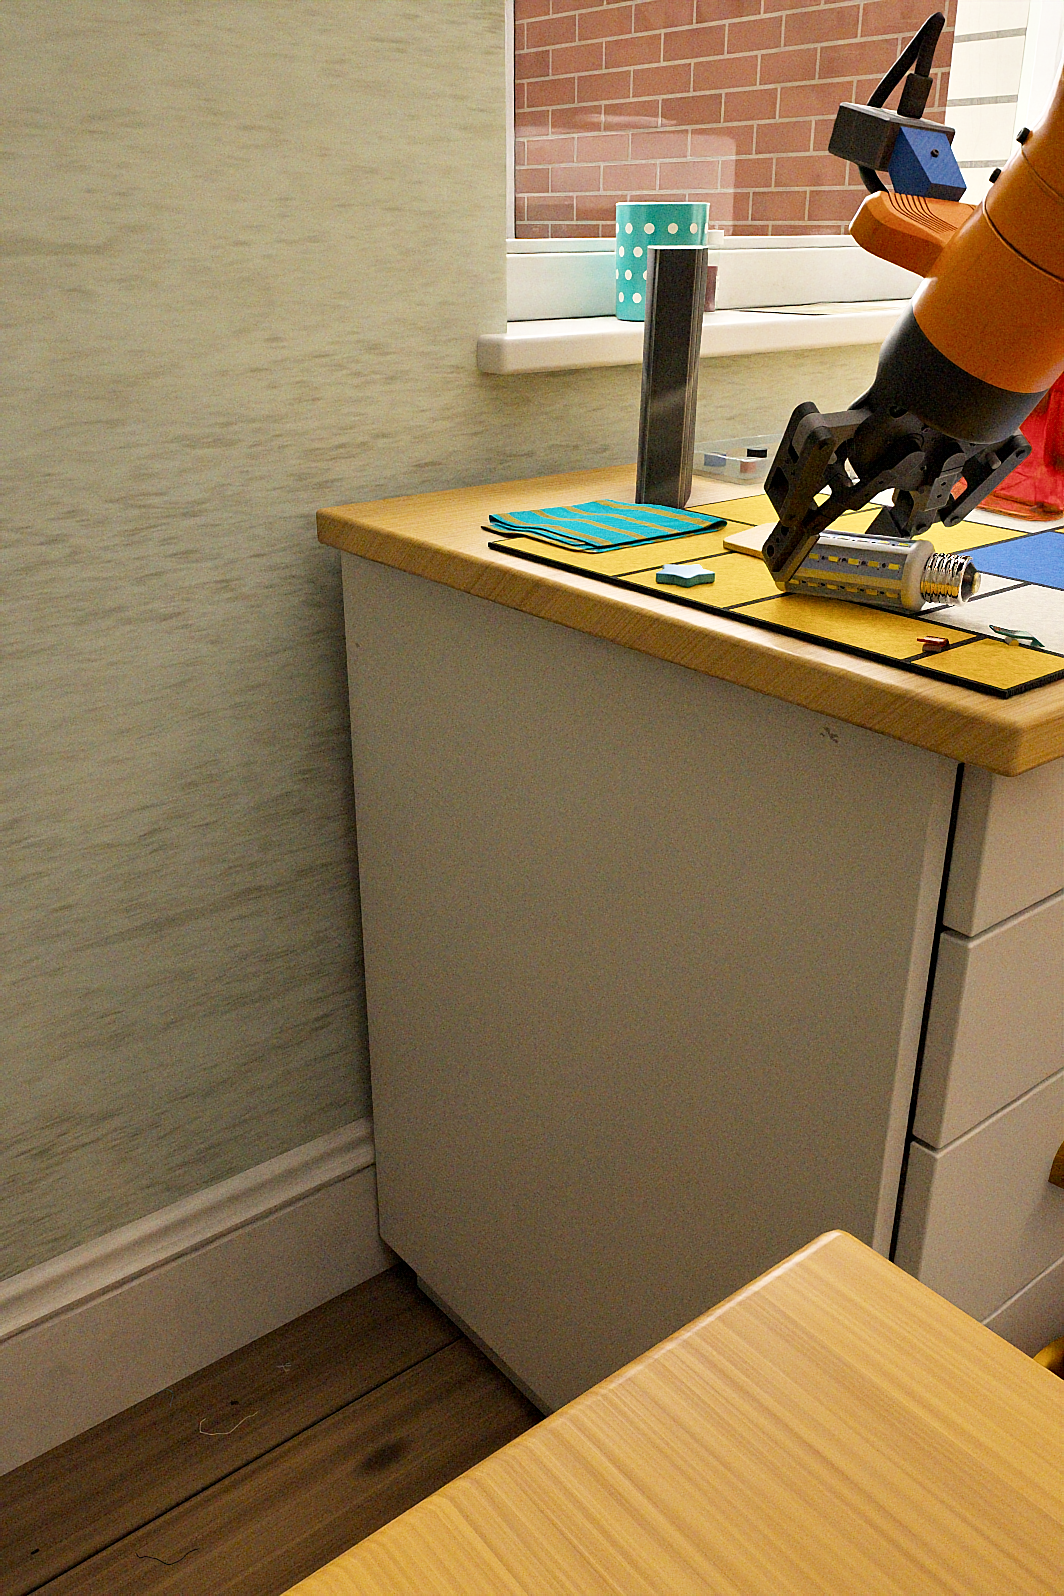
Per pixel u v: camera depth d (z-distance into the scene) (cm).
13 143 79.4
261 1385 115.8
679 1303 89.2
